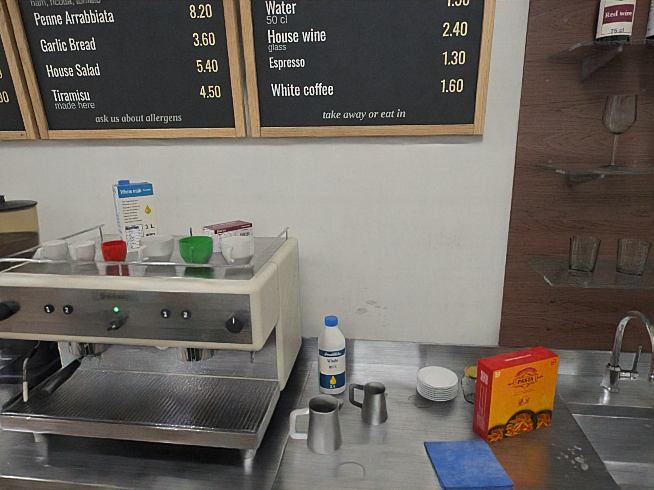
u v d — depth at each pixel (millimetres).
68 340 1069
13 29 1418
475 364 1483
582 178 1205
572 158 1285
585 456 1090
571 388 1374
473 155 1340
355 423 1223
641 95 1222
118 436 1064
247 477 1037
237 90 1338
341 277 1492
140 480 1032
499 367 1101
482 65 1232
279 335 1204
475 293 1448
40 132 1464
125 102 1403
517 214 1344
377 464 1072
